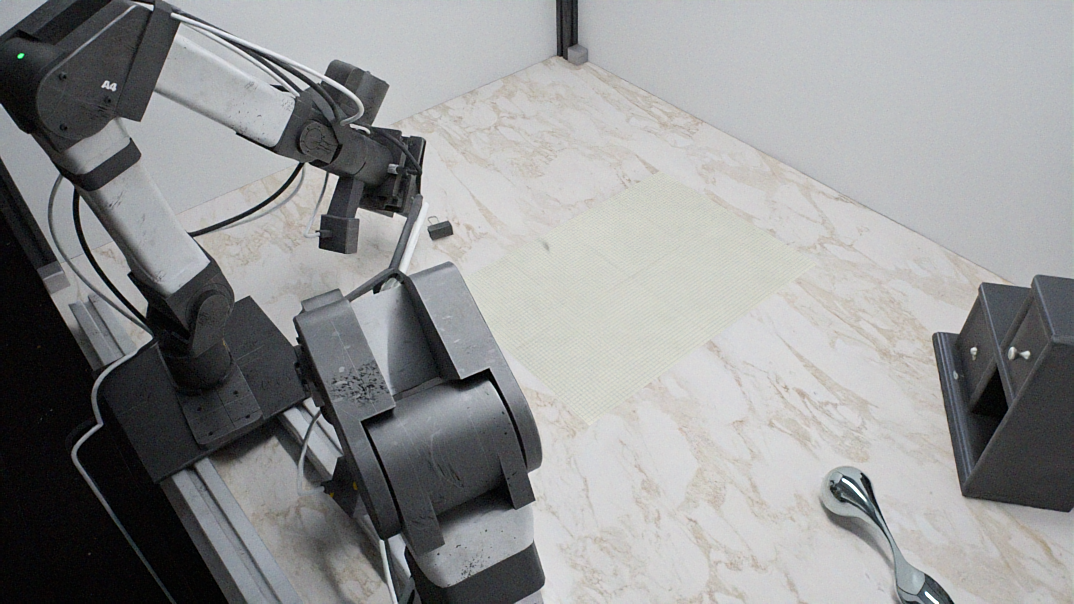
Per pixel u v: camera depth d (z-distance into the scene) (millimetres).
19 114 673
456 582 417
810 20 1144
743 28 1241
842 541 817
